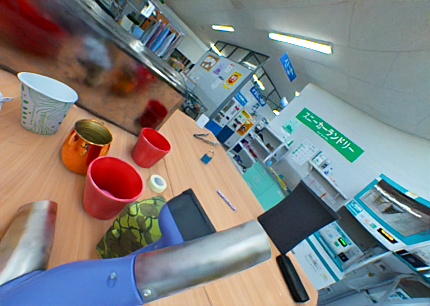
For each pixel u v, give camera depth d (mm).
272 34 2418
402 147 1686
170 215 151
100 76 392
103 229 261
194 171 731
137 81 438
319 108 2591
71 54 336
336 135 2271
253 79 6373
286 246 720
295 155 2626
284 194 2028
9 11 287
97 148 278
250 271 474
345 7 1233
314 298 611
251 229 112
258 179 2345
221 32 4314
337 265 1307
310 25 1656
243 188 1065
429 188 1481
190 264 93
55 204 203
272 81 4702
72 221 227
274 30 2328
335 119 2355
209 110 4015
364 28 1243
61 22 300
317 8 1415
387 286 1366
